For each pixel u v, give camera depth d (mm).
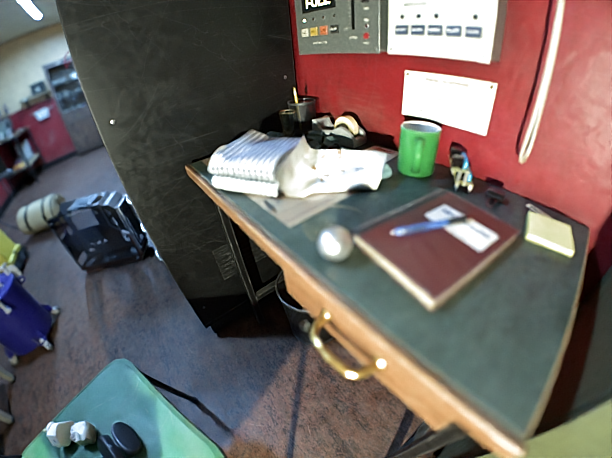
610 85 233
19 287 910
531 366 197
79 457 338
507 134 402
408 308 269
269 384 905
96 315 1175
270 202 456
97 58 424
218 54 590
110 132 518
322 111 765
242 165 444
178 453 372
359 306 277
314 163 525
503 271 293
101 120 492
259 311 1067
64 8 327
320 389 880
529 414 165
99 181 2692
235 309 1088
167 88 556
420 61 463
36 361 934
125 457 355
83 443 346
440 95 467
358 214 411
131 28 436
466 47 332
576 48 248
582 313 355
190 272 855
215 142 708
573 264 285
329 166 506
